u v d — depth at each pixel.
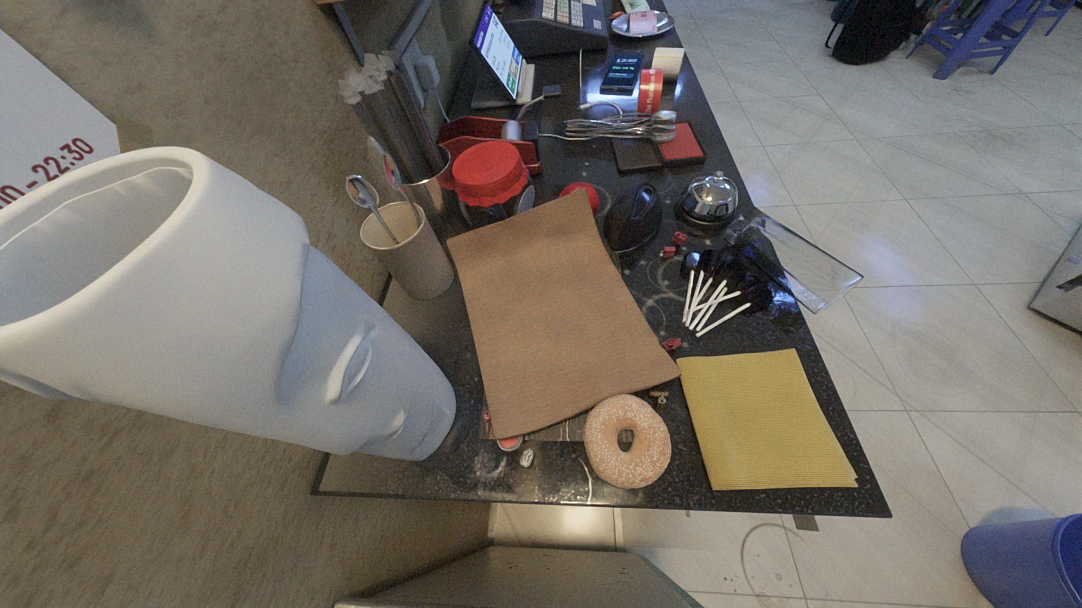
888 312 1.307
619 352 0.382
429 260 0.412
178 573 0.233
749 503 0.299
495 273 0.467
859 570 0.916
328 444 0.210
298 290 0.156
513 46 0.768
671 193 0.524
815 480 0.297
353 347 0.196
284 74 0.330
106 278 0.106
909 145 1.802
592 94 0.713
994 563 0.824
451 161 0.446
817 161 1.810
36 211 0.140
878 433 1.088
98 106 0.200
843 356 1.234
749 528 0.991
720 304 0.410
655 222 0.458
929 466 1.026
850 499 0.293
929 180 1.652
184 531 0.237
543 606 0.419
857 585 0.901
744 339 0.382
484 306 0.440
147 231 0.171
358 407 0.216
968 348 1.202
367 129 0.364
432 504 0.624
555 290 0.441
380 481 0.341
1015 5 2.162
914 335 1.248
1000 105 1.901
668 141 0.566
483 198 0.424
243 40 0.290
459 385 0.388
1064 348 1.168
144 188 0.159
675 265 0.449
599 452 0.309
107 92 0.204
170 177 0.157
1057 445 1.021
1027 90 1.948
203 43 0.258
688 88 0.686
